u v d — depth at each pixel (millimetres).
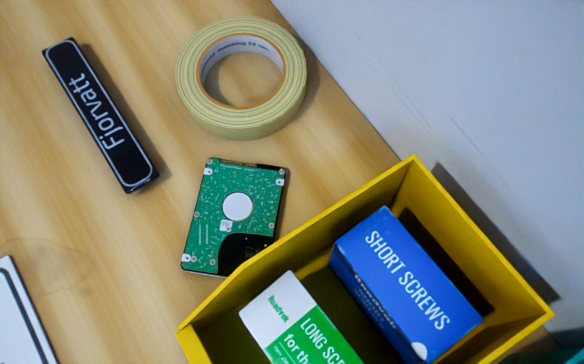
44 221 413
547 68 234
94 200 419
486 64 268
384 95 389
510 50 248
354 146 431
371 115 430
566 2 208
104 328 379
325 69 463
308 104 449
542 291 347
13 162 434
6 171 431
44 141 441
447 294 305
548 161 268
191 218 410
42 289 392
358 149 430
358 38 376
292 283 322
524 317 305
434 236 355
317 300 378
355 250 317
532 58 239
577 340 345
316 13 418
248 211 402
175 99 454
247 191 408
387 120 408
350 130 437
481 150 314
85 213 415
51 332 380
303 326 311
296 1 441
